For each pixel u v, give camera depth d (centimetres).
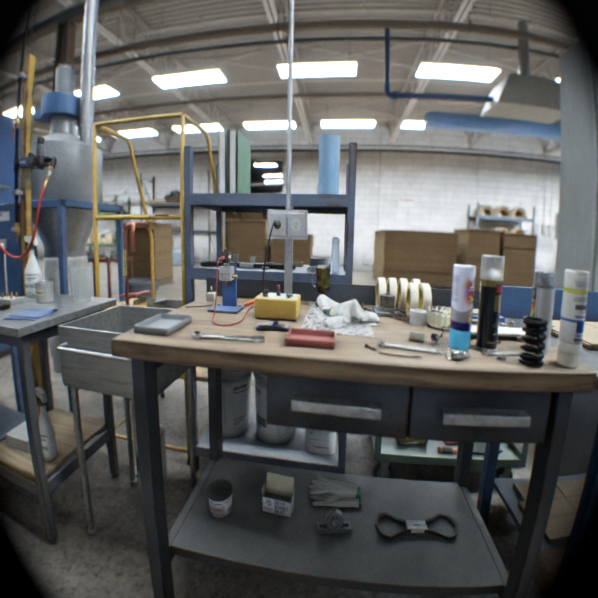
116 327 160.6
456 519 122.4
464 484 140.5
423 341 94.5
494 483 141.5
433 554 107.8
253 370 84.0
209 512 125.6
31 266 159.7
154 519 98.6
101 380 121.5
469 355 81.5
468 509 126.9
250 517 124.6
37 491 121.8
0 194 306.4
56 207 194.2
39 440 120.5
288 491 130.4
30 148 166.8
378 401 85.0
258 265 178.3
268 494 131.6
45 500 121.4
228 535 115.7
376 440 171.6
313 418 88.2
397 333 104.6
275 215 142.1
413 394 83.4
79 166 200.7
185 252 170.4
